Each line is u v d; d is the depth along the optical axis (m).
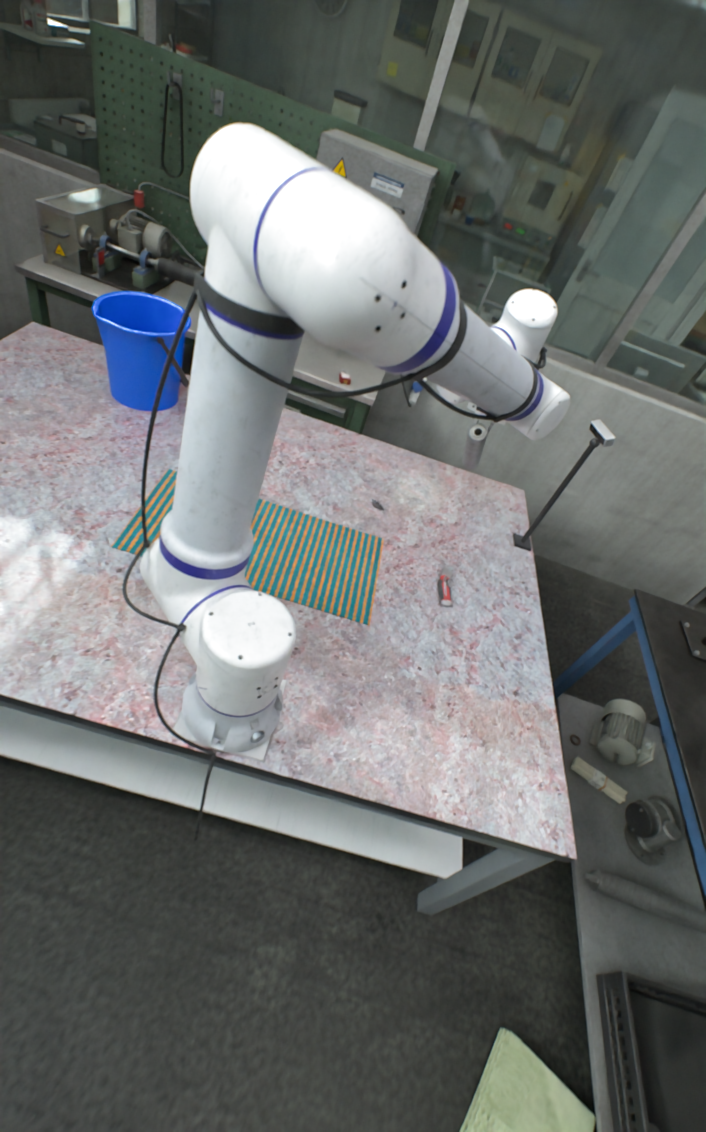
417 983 1.447
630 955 1.442
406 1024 1.379
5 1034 1.171
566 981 1.552
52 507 1.260
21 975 1.242
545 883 1.731
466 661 1.290
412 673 1.219
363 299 0.459
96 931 1.334
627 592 2.978
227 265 0.547
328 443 1.785
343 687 1.142
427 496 1.732
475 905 1.625
